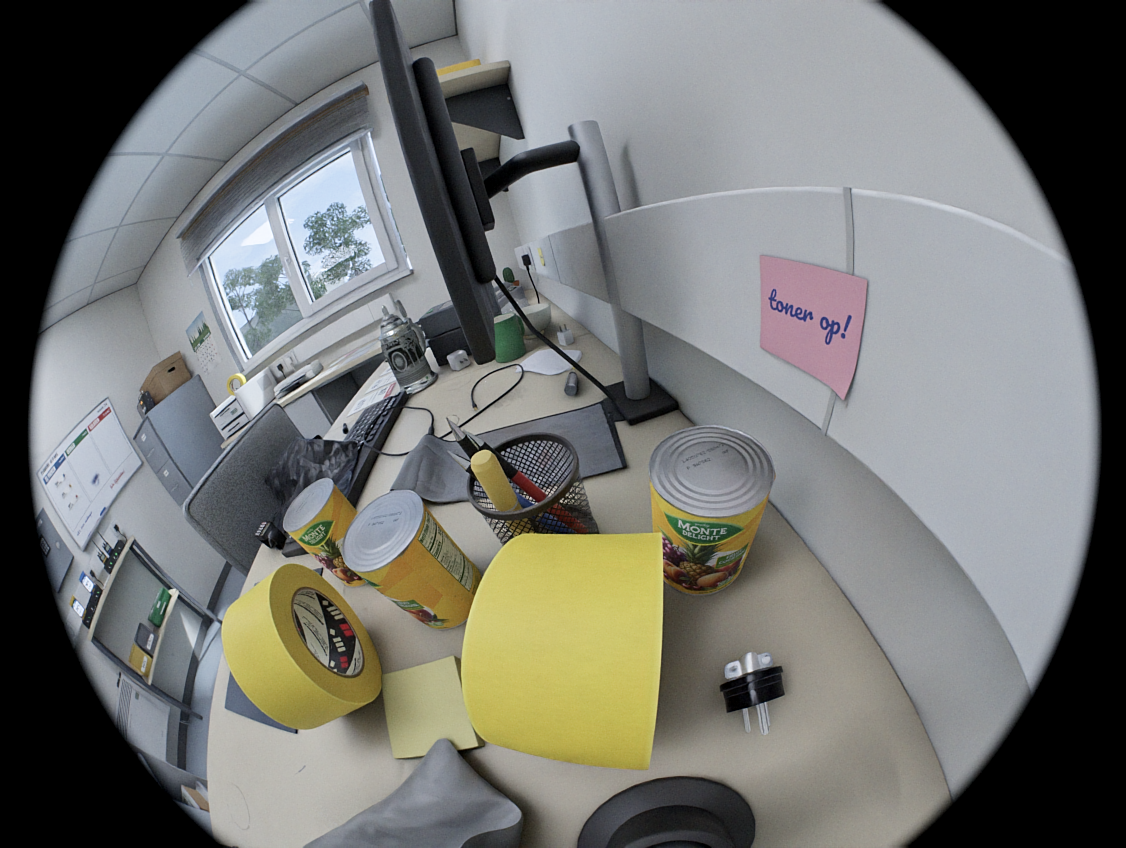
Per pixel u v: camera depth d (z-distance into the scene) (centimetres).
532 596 10.5
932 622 6.2
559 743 7.4
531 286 157.9
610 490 30.5
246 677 7.9
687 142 15.6
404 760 11.7
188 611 71.8
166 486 85.2
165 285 66.1
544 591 10.6
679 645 17.0
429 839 5.5
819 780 5.1
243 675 7.8
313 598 17.7
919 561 8.3
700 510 14.4
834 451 15.2
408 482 34.0
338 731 12.8
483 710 8.3
